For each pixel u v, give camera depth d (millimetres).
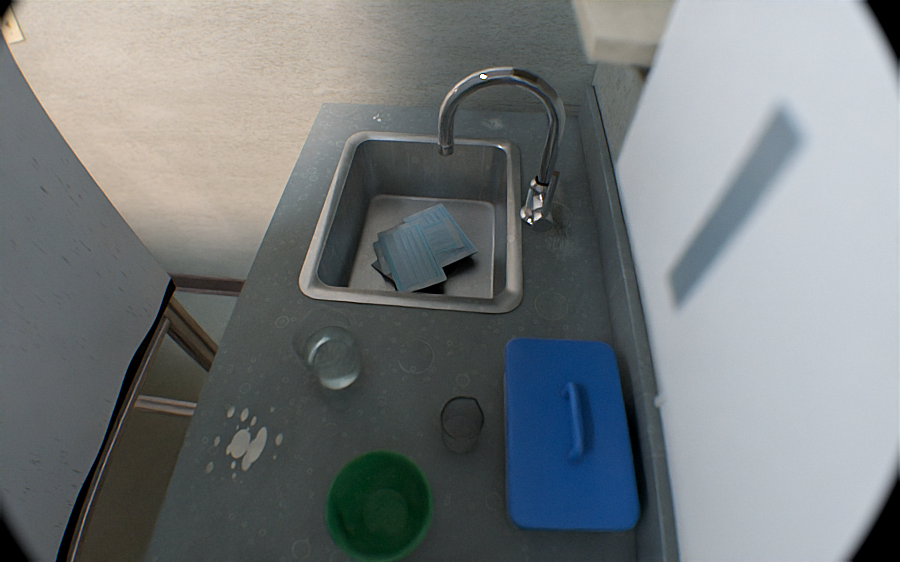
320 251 717
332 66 923
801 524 112
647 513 449
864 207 102
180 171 1220
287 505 497
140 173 1239
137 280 610
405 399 573
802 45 126
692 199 204
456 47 866
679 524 362
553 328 634
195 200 1317
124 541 1202
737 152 167
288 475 517
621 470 435
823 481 107
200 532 475
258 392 579
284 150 1127
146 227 1454
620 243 630
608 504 416
